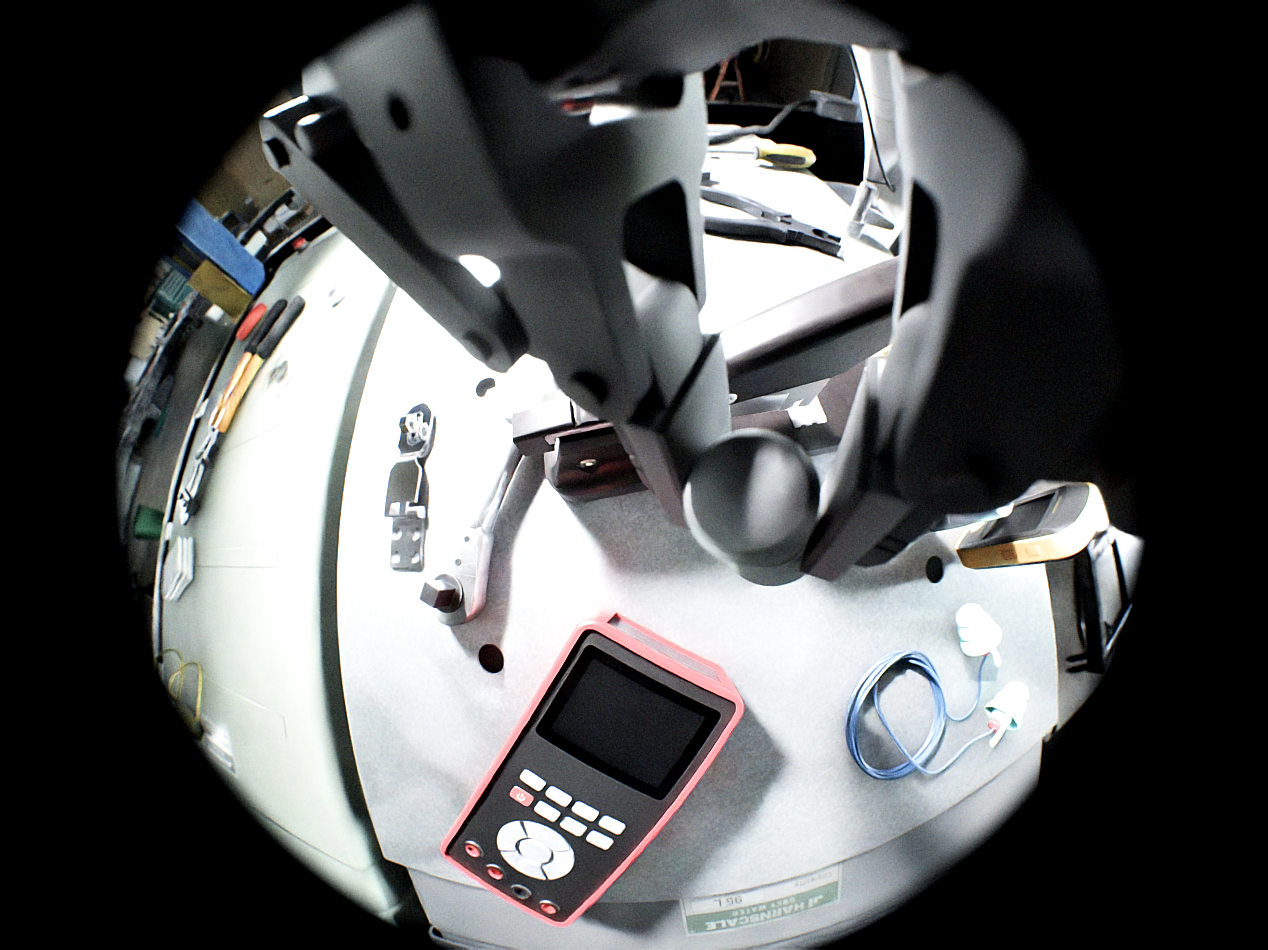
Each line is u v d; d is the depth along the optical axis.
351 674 0.165
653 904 0.103
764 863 0.106
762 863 0.106
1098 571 0.480
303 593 0.196
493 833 0.095
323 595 0.209
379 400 0.243
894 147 0.189
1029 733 0.097
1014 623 0.133
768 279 0.250
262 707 0.154
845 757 0.128
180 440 1.272
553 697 0.122
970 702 0.122
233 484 0.248
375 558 0.194
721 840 0.117
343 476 0.263
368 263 0.358
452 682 0.163
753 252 0.265
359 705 0.156
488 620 0.176
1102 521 0.531
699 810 0.127
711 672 0.144
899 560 0.165
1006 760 0.095
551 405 0.152
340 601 0.184
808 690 0.147
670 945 0.084
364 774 0.136
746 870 0.105
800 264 0.256
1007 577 0.146
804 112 0.452
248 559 0.209
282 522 0.220
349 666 0.167
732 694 0.115
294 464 0.242
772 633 0.162
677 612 0.171
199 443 0.295
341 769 0.151
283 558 0.207
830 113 0.423
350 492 0.215
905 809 0.103
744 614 0.167
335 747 0.157
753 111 0.467
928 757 0.109
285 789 0.125
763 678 0.153
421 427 0.221
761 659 0.157
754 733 0.142
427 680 0.164
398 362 0.256
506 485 0.191
